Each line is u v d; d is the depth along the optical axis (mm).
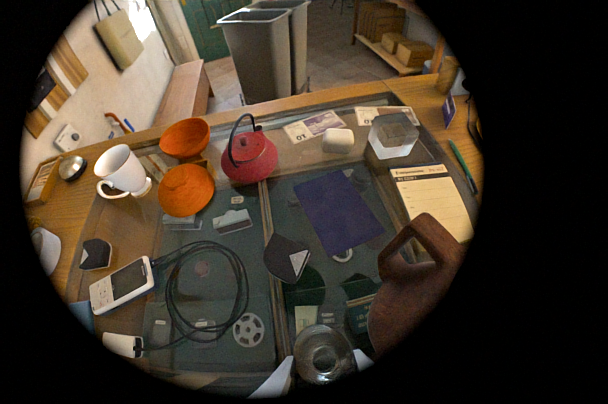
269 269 276
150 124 1484
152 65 1641
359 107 474
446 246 122
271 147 386
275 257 284
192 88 1700
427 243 130
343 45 2655
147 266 306
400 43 1806
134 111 1308
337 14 3565
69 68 791
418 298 129
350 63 2319
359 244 291
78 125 846
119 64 1132
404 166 345
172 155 422
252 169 361
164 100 1673
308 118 483
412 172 332
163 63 1862
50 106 667
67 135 754
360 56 2389
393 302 165
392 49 1961
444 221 270
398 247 168
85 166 538
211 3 2480
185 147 494
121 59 1111
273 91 1598
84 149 609
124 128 1106
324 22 3362
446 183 305
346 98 506
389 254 185
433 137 380
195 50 2933
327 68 2332
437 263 125
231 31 1395
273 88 1575
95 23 985
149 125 1469
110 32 989
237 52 1526
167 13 2506
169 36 2687
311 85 2166
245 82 1728
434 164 334
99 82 1011
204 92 1994
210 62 3101
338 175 371
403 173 335
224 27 1408
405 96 469
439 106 427
